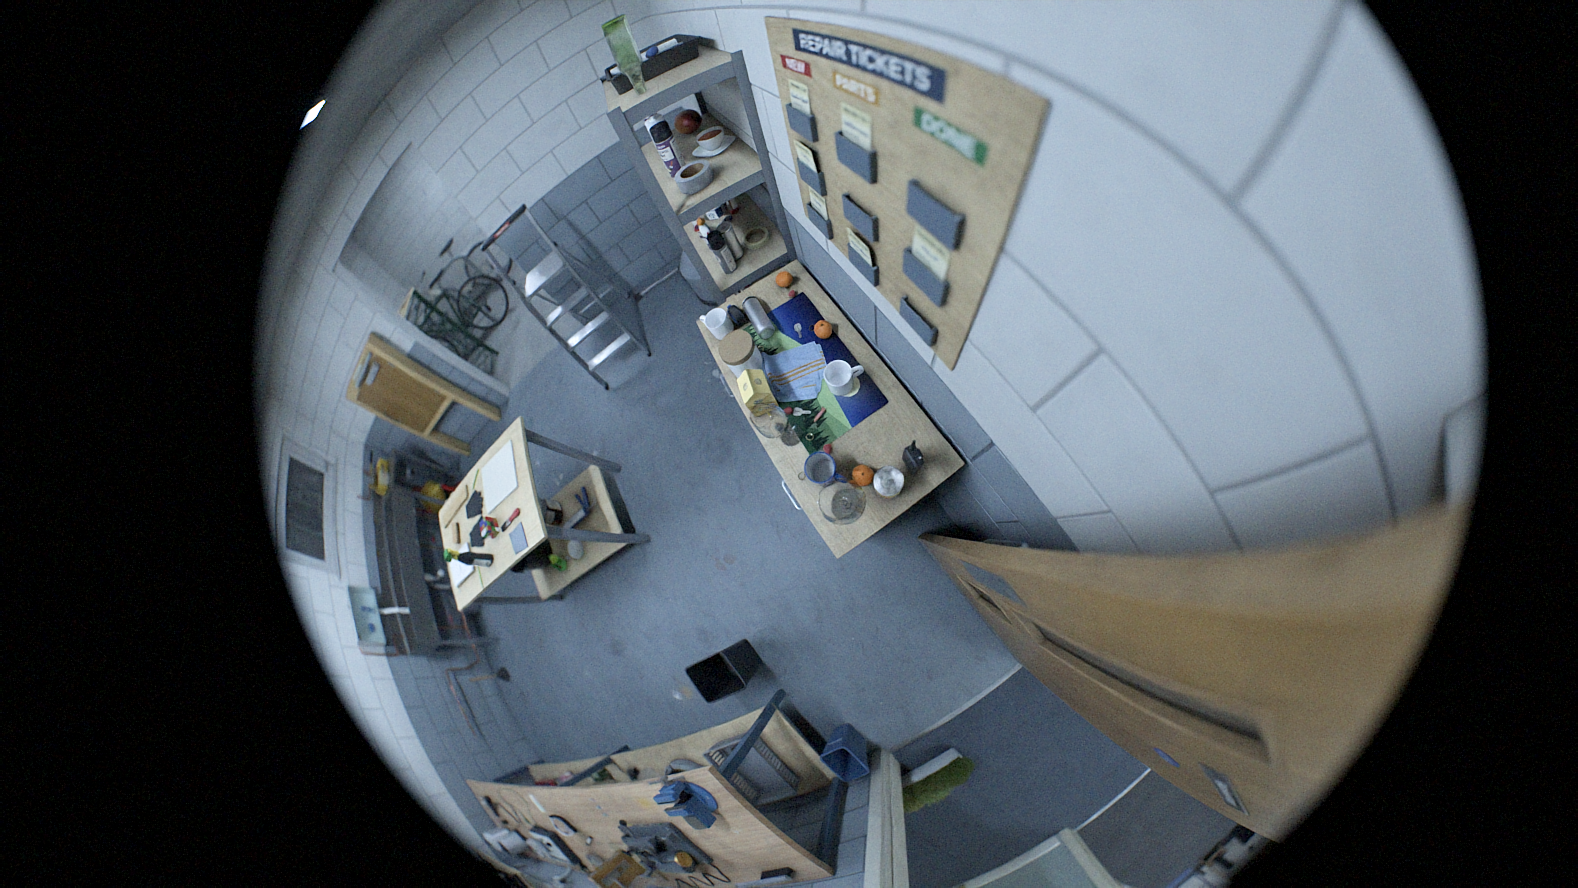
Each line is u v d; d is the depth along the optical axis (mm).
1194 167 154
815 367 1084
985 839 790
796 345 1126
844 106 452
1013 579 445
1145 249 234
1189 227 184
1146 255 236
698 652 1436
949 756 1106
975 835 822
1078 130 219
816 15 345
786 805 888
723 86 833
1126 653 217
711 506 1781
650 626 1478
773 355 1105
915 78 312
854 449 993
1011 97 242
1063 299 362
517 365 2222
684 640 1460
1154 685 246
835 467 880
